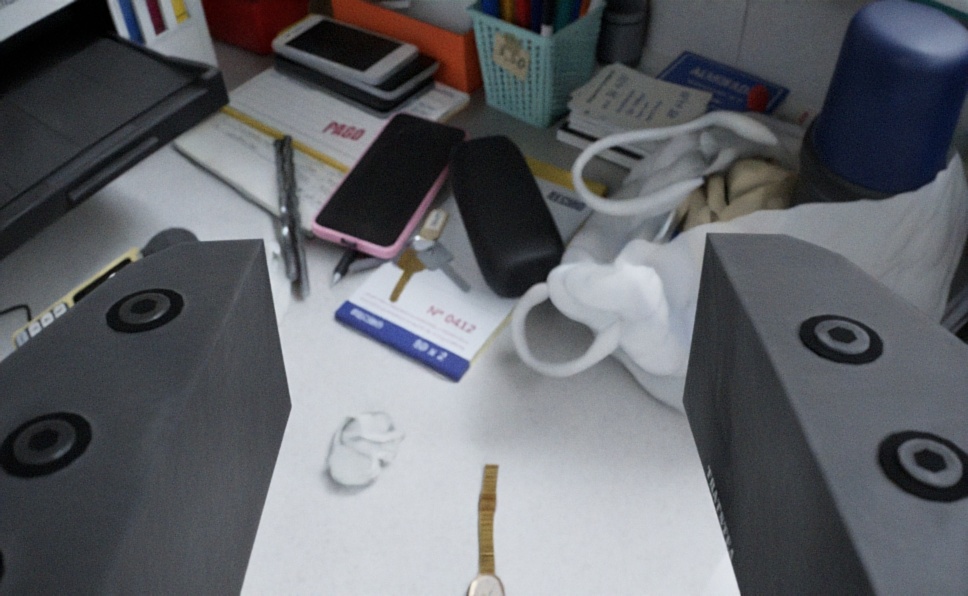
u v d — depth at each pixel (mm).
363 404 580
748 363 80
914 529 55
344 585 487
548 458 545
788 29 771
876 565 53
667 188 539
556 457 545
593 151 614
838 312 81
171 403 69
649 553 495
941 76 366
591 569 490
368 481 527
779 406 71
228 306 83
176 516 65
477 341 605
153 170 772
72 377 73
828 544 59
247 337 88
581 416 567
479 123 801
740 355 83
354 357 609
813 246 93
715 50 839
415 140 739
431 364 595
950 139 404
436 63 795
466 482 535
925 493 58
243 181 738
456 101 795
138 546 57
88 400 70
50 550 55
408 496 529
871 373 72
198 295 85
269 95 816
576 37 738
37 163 570
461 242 676
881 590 51
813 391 70
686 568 487
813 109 806
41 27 743
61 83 645
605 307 474
